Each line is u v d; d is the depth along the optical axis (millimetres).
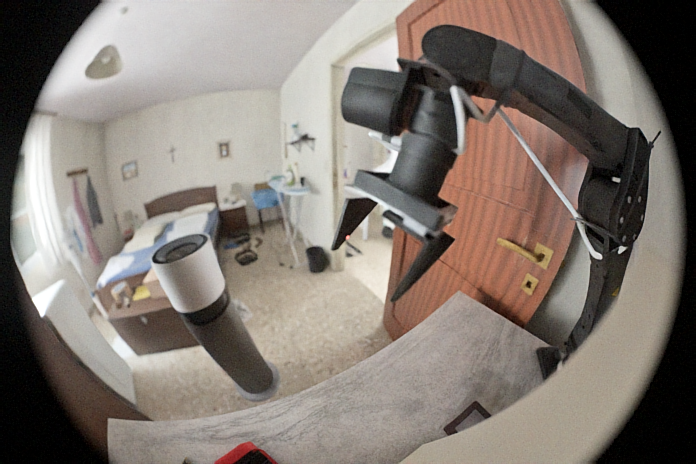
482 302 489
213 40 808
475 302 418
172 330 821
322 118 1524
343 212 209
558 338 337
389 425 182
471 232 524
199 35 652
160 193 2048
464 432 80
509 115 311
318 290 1714
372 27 711
